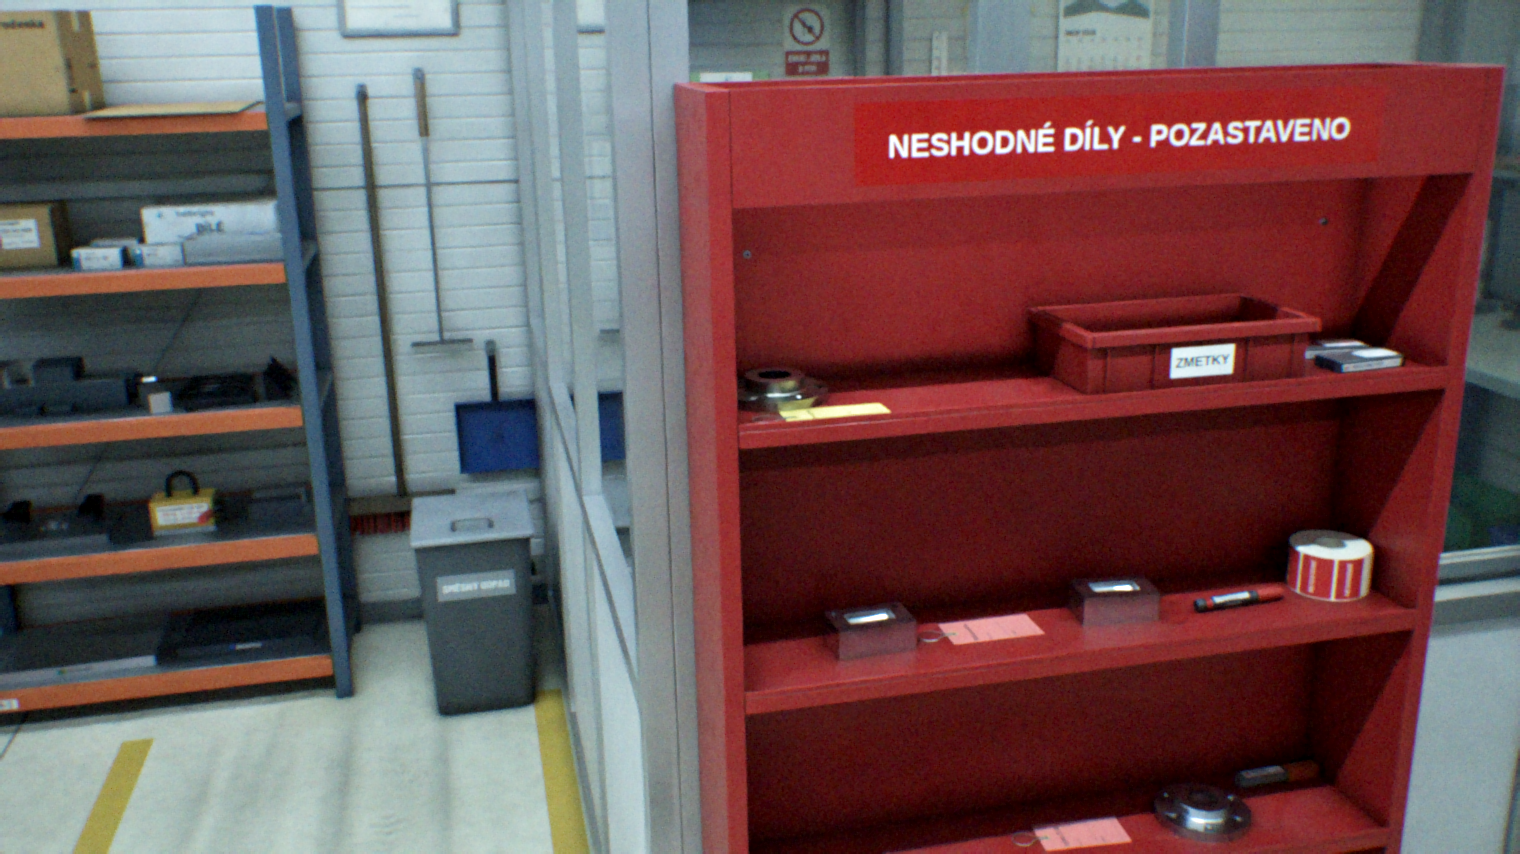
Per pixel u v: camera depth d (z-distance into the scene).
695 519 1.630
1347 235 1.768
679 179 1.541
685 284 1.560
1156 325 1.720
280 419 3.503
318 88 3.770
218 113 3.271
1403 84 1.512
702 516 1.575
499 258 4.009
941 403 1.543
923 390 1.599
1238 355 1.586
